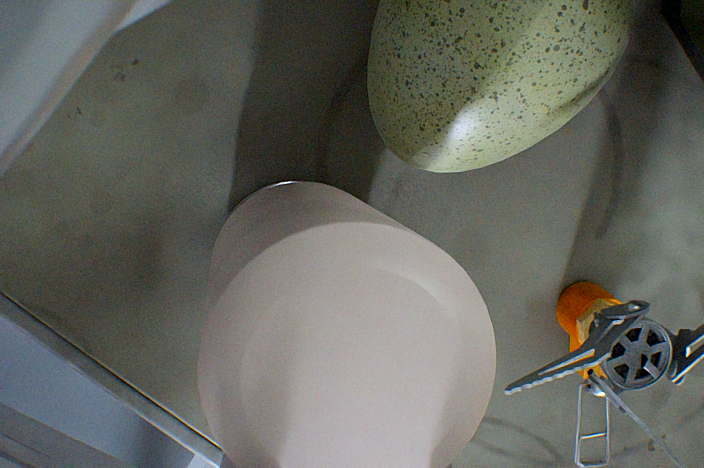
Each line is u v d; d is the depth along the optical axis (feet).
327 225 0.743
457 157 0.963
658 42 1.119
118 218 1.060
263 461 0.749
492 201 1.118
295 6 1.053
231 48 1.050
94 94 1.036
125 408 3.050
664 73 1.125
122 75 1.038
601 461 1.136
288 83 1.065
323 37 1.063
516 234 1.128
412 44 0.925
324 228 0.741
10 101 0.237
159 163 1.057
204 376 0.744
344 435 0.751
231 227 0.924
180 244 1.074
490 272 1.130
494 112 0.925
